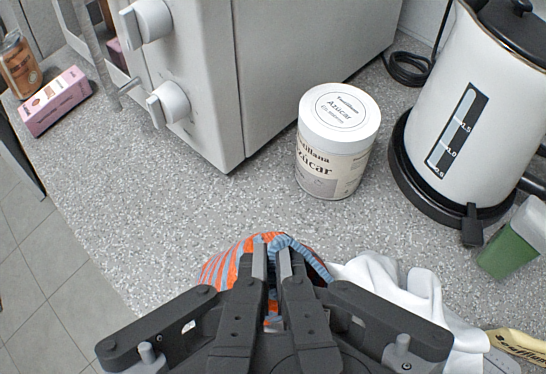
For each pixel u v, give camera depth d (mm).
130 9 226
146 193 392
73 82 438
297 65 356
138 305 325
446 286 335
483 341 243
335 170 339
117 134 439
